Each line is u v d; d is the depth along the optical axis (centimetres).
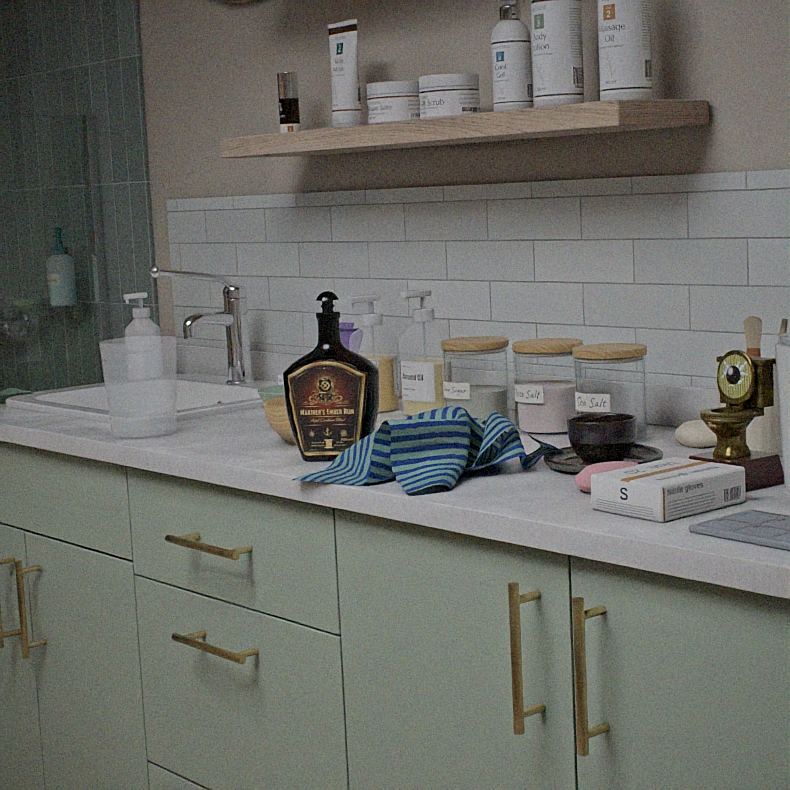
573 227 228.7
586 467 176.1
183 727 225.2
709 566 144.5
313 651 198.0
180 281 311.7
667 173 215.1
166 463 216.0
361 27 260.9
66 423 250.4
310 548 195.8
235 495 207.3
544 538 160.7
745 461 171.1
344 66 248.3
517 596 162.2
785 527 149.7
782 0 197.6
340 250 271.3
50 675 255.9
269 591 203.9
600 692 160.0
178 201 308.7
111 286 332.7
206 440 225.9
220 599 214.4
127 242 325.5
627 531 154.7
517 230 237.6
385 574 184.8
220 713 217.0
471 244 245.8
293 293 283.3
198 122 301.3
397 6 253.3
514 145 237.0
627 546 152.0
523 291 238.2
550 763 167.0
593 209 225.3
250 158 289.7
